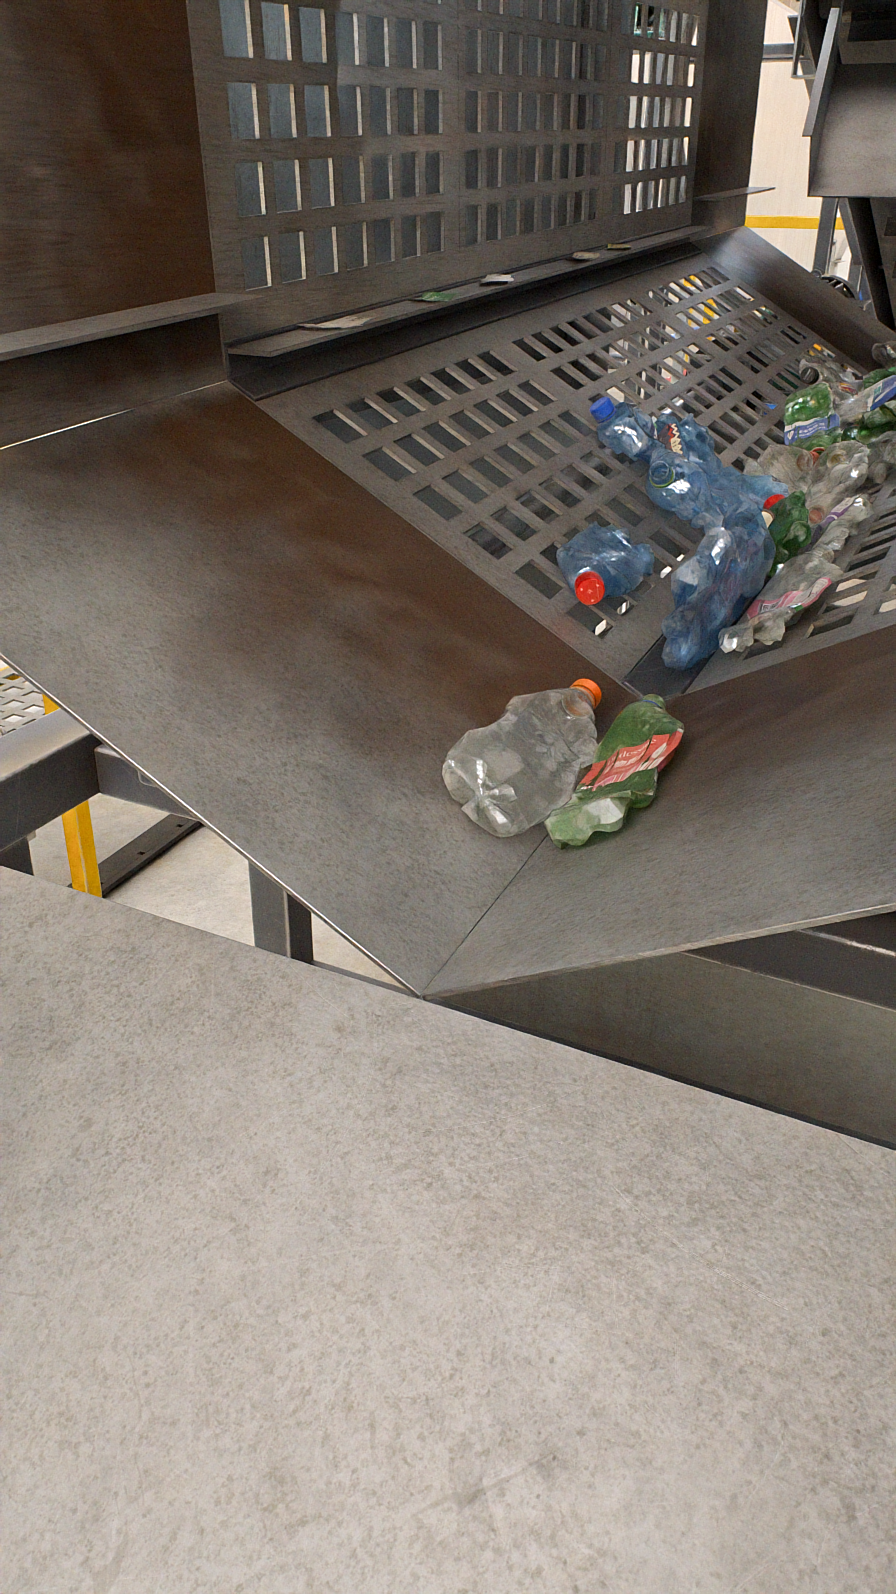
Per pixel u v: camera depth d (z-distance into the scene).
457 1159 0.678
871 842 0.700
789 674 1.083
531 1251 0.634
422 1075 0.721
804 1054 1.645
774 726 0.973
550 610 1.259
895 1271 0.601
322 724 0.965
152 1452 0.588
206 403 1.220
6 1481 0.588
